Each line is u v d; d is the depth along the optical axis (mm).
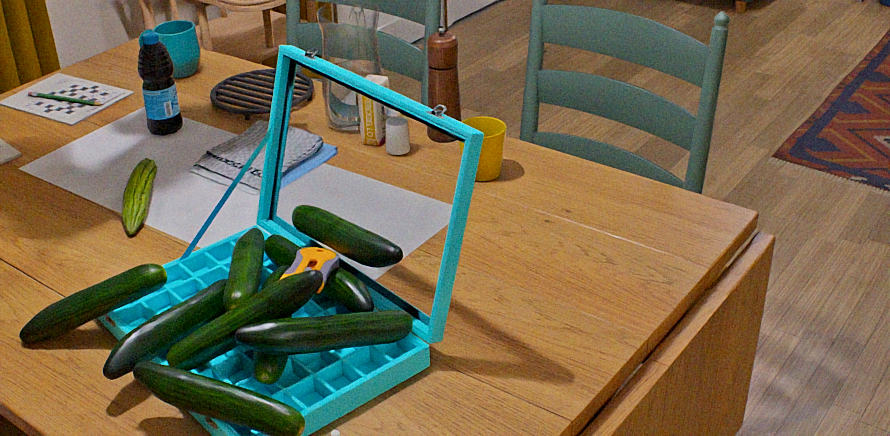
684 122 1666
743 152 3143
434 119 1060
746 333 1400
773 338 2341
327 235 1178
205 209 1428
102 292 1142
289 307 1053
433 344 1153
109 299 1139
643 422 1136
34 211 1439
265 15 2444
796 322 2390
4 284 1279
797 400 2152
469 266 1287
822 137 3210
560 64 3781
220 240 1302
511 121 3372
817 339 2330
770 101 3464
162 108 1608
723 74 3672
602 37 1743
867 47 3888
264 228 1319
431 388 1088
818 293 2488
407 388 1089
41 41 2443
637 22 1683
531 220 1378
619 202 1413
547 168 1503
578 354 1129
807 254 2640
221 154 1537
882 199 2874
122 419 1054
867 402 2134
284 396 1052
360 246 1137
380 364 1107
